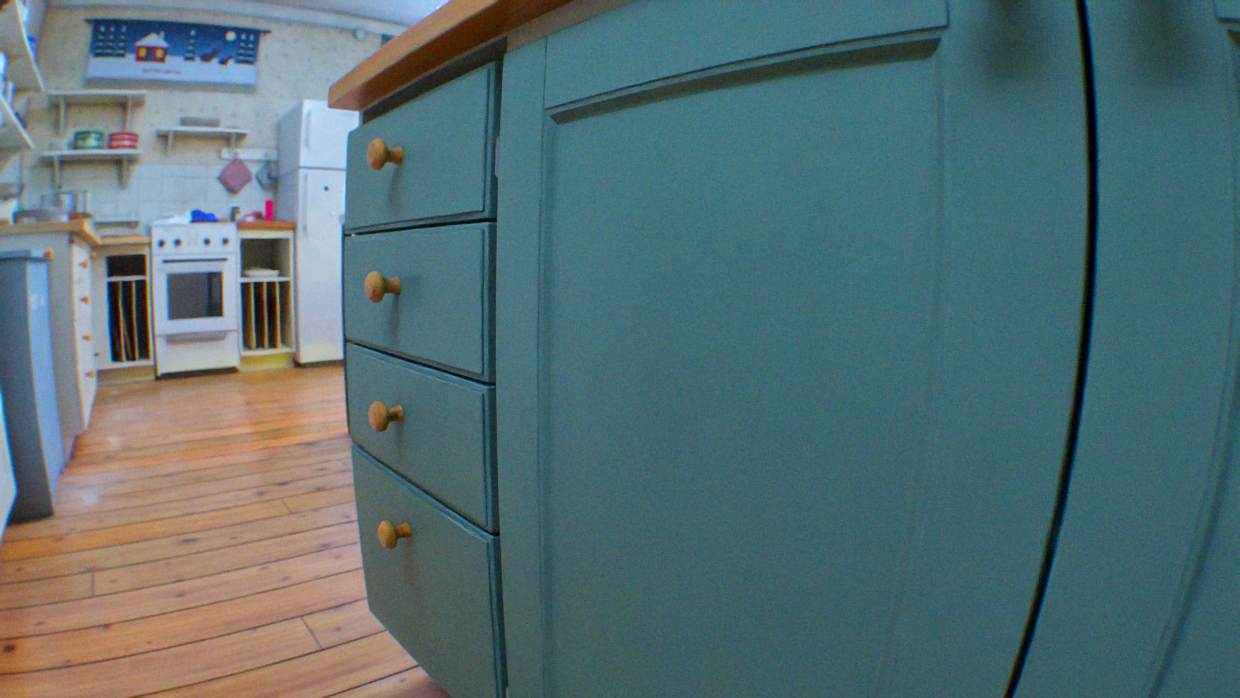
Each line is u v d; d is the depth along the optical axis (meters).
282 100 3.685
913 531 0.284
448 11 0.512
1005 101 0.232
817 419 0.325
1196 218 0.180
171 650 0.823
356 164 0.748
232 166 3.485
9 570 0.887
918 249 0.277
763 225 0.339
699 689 0.401
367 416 0.772
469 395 0.570
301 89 3.764
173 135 3.211
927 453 0.277
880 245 0.291
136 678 0.726
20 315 1.101
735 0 0.327
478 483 0.573
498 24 0.506
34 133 2.529
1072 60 0.208
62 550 1.043
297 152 3.338
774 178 0.331
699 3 0.345
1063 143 0.217
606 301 0.436
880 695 0.298
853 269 0.303
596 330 0.446
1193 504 0.187
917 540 0.282
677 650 0.413
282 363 3.515
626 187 0.412
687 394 0.389
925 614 0.278
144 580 1.018
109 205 2.985
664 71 0.370
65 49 2.549
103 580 0.976
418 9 3.866
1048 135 0.221
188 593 1.009
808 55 0.301
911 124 0.272
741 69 0.332
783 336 0.336
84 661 0.717
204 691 0.747
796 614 0.341
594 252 0.440
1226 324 0.175
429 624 0.702
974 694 0.258
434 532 0.657
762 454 0.352
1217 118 0.166
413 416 0.665
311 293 3.470
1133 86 0.191
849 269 0.305
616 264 0.425
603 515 0.457
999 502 0.250
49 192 2.678
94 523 1.211
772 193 0.333
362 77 0.666
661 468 0.411
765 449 0.351
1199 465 0.185
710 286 0.370
